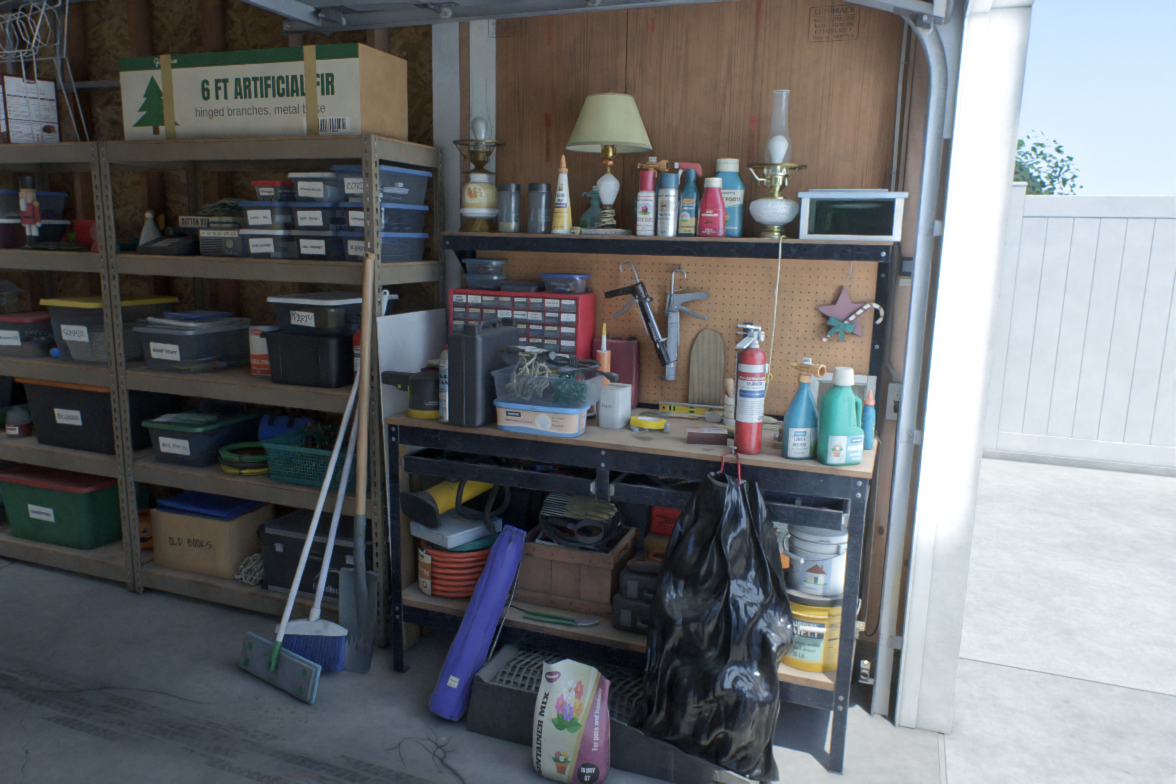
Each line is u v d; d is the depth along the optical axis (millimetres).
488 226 3008
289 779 2354
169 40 3692
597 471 2544
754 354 2349
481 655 2660
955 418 2475
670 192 2693
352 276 2885
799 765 2465
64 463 3556
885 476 2826
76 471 3842
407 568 3076
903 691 2652
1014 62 2272
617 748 2423
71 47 3803
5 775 2345
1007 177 2324
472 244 2965
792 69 2721
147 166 3415
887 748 2557
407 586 3080
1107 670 3057
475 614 2682
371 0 2832
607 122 2698
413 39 3274
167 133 3119
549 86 3021
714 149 2851
